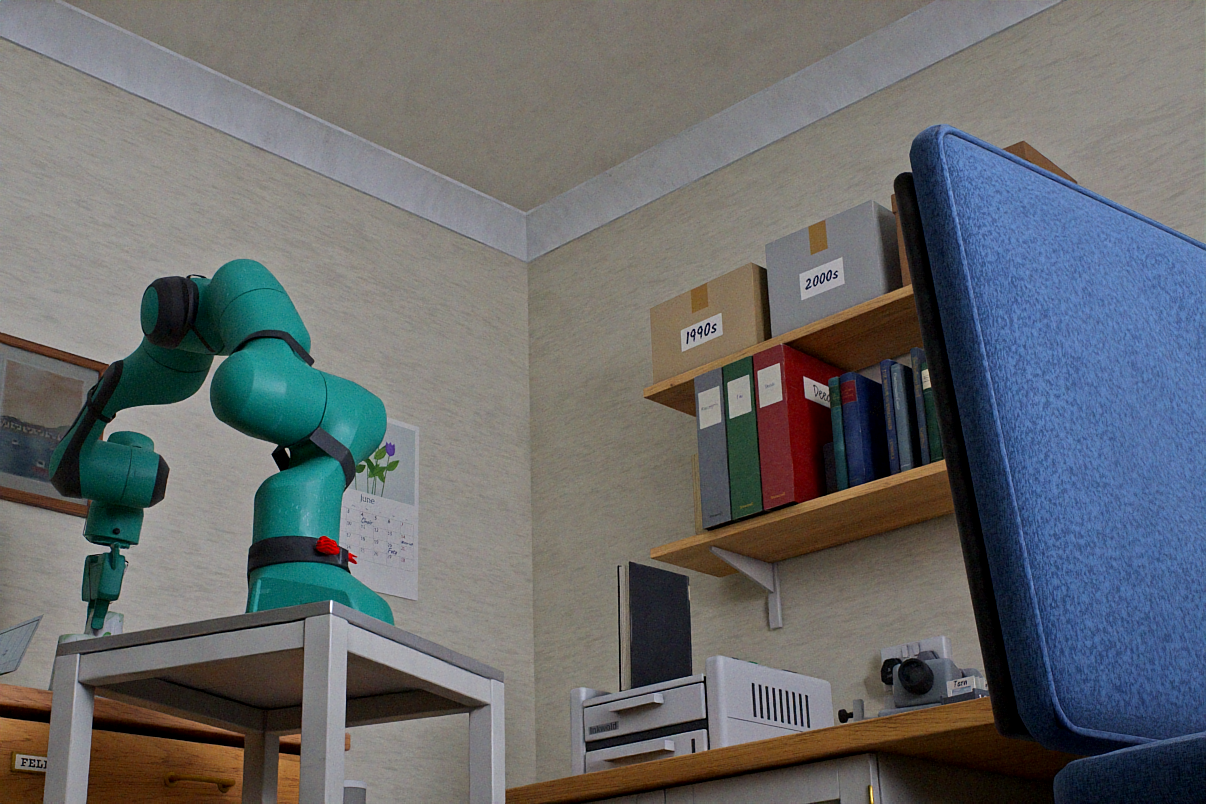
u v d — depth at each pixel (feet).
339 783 5.728
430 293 13.219
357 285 12.656
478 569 12.776
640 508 12.521
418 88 12.106
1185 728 3.312
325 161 12.670
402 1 11.114
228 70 11.815
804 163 12.178
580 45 11.657
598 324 13.357
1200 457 3.765
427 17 11.291
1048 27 10.918
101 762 7.468
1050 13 10.934
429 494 12.612
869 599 10.834
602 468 12.921
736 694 9.372
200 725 7.851
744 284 11.244
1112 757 2.878
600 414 13.085
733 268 12.434
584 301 13.545
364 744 11.510
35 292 10.568
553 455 13.362
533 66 11.884
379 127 12.591
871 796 7.848
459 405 13.114
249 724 7.232
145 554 10.636
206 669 6.144
